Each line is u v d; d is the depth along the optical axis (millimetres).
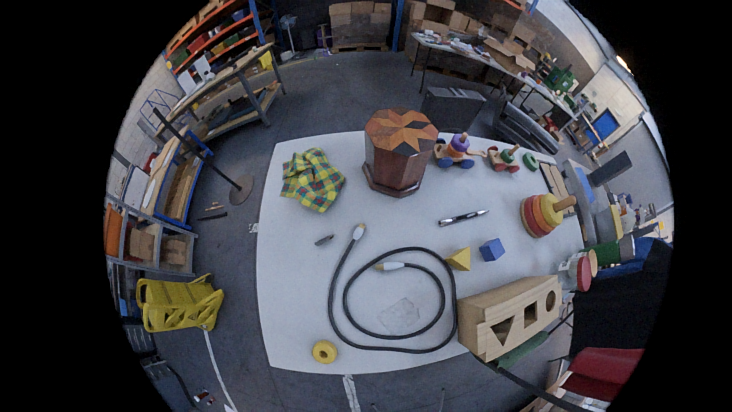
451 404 785
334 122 1439
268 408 587
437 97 1034
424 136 218
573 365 161
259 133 1353
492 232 311
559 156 1868
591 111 2154
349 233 284
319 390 766
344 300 245
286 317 230
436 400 802
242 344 777
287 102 1530
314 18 1555
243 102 1113
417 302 261
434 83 1883
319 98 1564
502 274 287
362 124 1453
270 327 219
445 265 277
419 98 1688
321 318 238
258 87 1691
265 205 283
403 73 1904
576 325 362
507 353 456
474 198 330
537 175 389
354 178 316
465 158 330
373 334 233
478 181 345
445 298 266
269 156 1270
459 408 765
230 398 489
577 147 2370
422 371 890
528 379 829
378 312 251
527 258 302
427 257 285
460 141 292
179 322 374
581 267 196
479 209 323
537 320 176
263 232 268
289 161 315
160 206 911
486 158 371
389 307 255
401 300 260
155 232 424
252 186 1162
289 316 231
